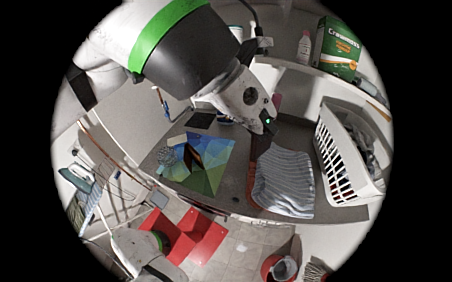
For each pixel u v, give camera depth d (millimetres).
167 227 396
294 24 263
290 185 310
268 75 519
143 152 509
